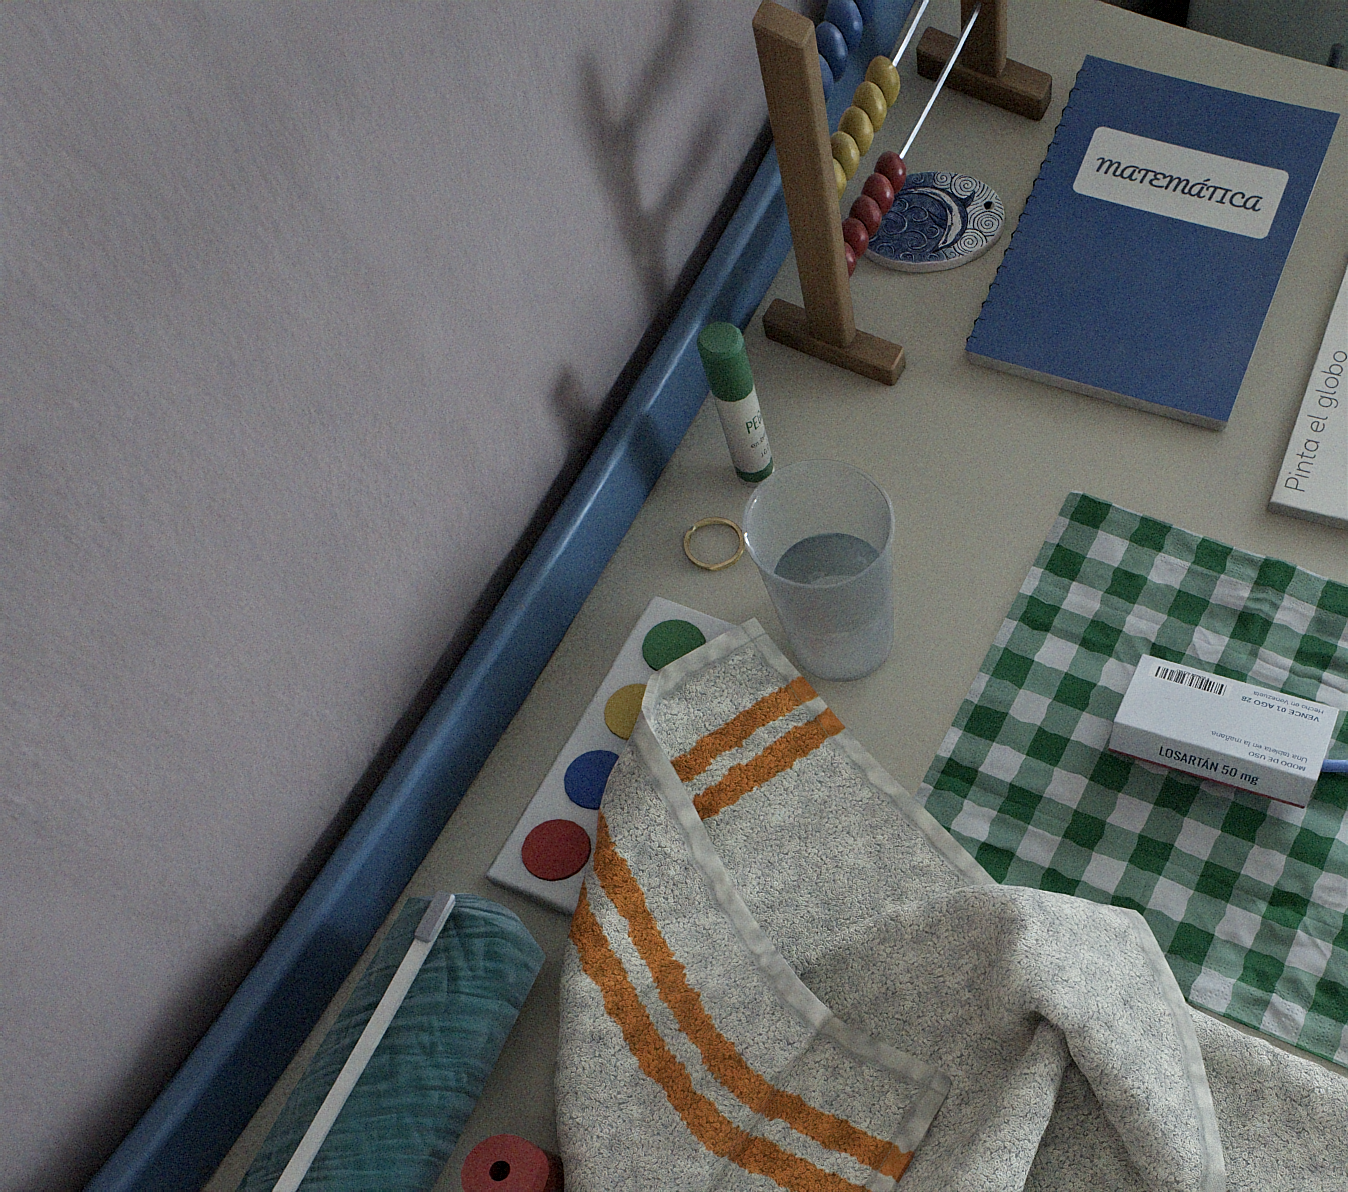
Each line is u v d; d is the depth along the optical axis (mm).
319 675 491
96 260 380
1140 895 549
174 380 404
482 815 568
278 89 415
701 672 574
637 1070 499
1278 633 596
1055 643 597
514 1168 472
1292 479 620
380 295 461
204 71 397
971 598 608
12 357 369
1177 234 673
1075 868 556
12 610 384
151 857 452
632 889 531
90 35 374
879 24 701
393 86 448
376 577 501
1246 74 718
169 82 389
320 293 439
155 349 397
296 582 465
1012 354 648
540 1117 520
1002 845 560
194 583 428
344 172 438
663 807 535
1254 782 548
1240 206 679
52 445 381
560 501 596
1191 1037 508
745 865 550
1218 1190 482
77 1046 457
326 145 430
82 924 439
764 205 641
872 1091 513
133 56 382
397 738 546
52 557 389
